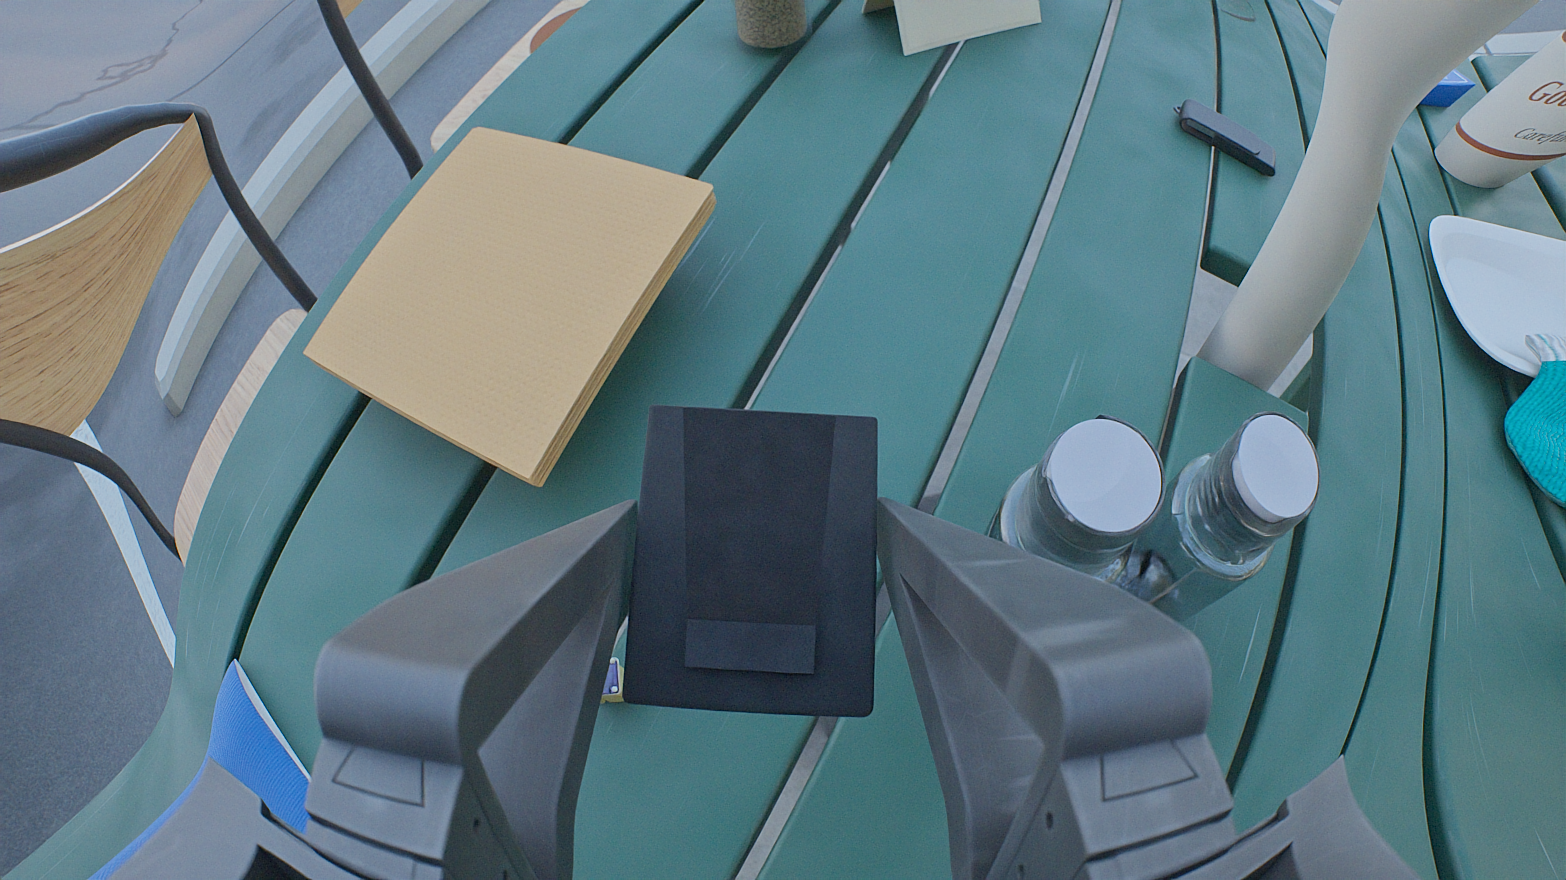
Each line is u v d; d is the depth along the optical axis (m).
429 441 0.271
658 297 0.292
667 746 0.218
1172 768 0.067
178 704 0.214
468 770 0.068
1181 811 0.061
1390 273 0.290
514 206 0.273
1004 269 0.287
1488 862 0.153
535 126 0.346
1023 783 0.099
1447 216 0.286
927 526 0.123
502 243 0.265
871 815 0.205
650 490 0.135
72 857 0.184
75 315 0.376
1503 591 0.193
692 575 0.122
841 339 0.278
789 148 0.324
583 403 0.239
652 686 0.125
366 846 0.056
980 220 0.299
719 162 0.323
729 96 0.343
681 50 0.364
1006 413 0.260
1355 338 0.264
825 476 0.113
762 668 0.124
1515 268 0.275
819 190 0.311
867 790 0.208
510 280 0.257
